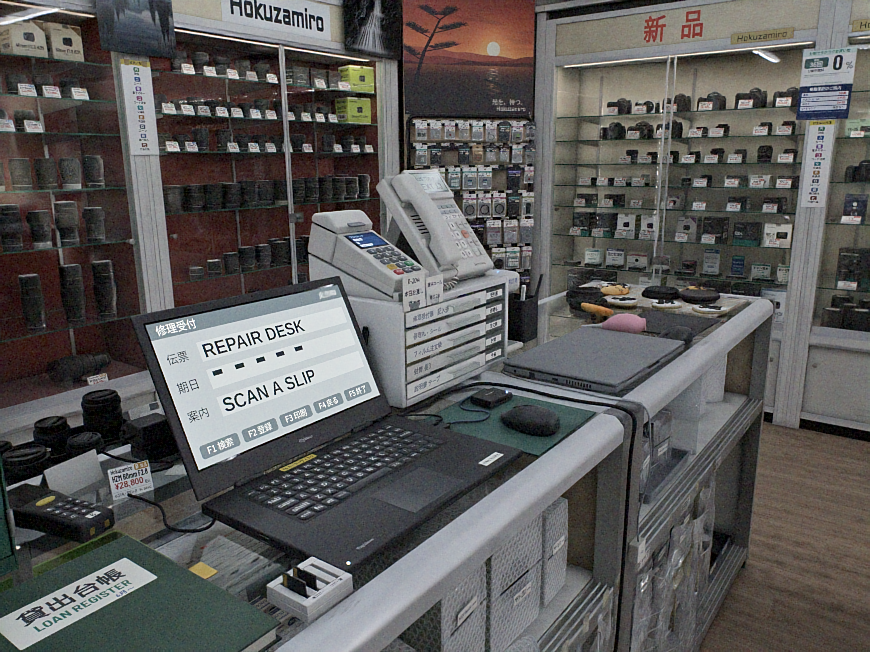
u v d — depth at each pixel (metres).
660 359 1.430
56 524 0.796
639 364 1.368
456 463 0.950
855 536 2.499
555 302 2.144
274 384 0.982
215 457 0.881
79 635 0.611
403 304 1.159
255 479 0.909
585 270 4.190
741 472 2.238
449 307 1.276
